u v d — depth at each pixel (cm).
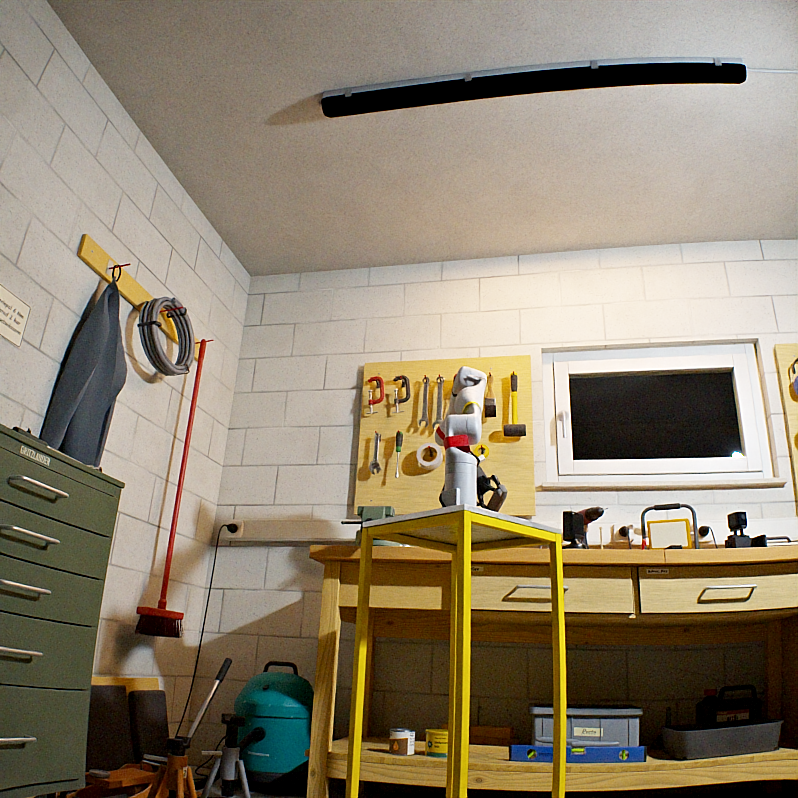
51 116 215.1
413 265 355.3
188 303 307.7
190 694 271.0
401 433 311.0
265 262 361.6
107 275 245.6
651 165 276.3
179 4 211.7
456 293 343.2
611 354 319.0
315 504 316.6
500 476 298.7
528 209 308.8
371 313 349.8
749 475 284.4
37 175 210.1
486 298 338.3
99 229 244.6
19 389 202.6
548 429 311.9
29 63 200.1
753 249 316.6
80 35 221.4
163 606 258.9
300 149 279.3
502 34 220.8
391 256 350.1
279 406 340.8
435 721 269.9
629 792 242.8
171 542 268.5
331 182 298.0
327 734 217.3
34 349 209.8
